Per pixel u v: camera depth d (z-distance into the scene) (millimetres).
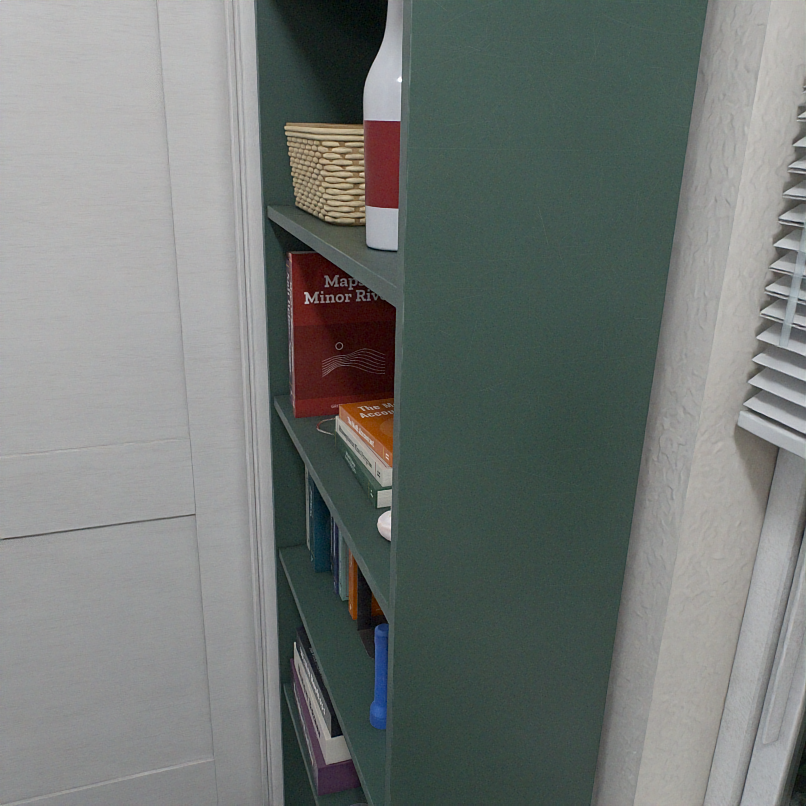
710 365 694
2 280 1272
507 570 770
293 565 1422
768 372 692
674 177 680
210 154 1301
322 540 1380
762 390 705
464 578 756
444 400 681
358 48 1221
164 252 1339
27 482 1388
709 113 665
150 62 1235
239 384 1454
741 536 783
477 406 694
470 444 705
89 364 1362
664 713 838
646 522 803
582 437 744
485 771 858
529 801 899
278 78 1198
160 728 1666
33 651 1511
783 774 801
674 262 725
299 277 1193
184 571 1558
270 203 1258
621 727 884
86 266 1306
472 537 742
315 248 951
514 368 693
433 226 623
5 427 1352
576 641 835
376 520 954
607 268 689
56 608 1496
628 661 858
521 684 830
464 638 782
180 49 1234
